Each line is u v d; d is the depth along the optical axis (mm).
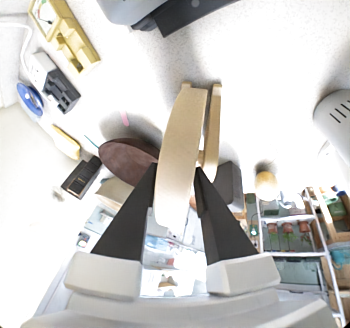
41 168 367
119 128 252
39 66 158
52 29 115
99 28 131
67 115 279
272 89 128
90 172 342
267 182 185
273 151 184
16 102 323
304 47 89
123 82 178
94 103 224
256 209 1711
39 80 180
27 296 192
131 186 328
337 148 90
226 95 151
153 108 196
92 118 256
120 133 262
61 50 148
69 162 462
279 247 1177
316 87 107
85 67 150
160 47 134
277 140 169
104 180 494
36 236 289
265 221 1289
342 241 616
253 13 88
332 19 64
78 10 117
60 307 739
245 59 118
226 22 100
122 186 314
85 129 295
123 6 62
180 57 136
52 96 220
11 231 236
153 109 198
